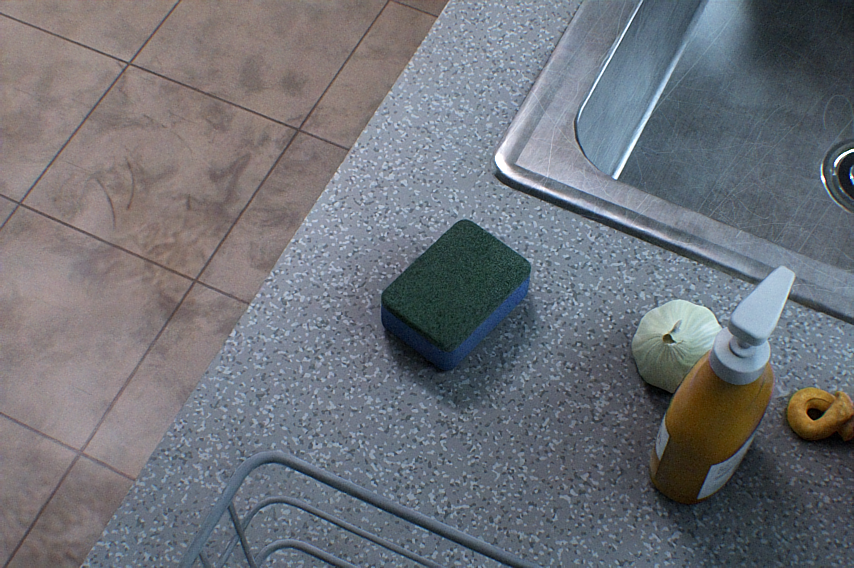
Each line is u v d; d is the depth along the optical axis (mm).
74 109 2189
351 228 981
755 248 979
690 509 878
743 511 878
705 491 859
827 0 1343
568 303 954
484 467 890
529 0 1098
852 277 969
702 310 904
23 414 1911
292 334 936
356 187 1000
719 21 1323
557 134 1026
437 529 734
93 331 1982
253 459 751
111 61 2242
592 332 943
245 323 939
